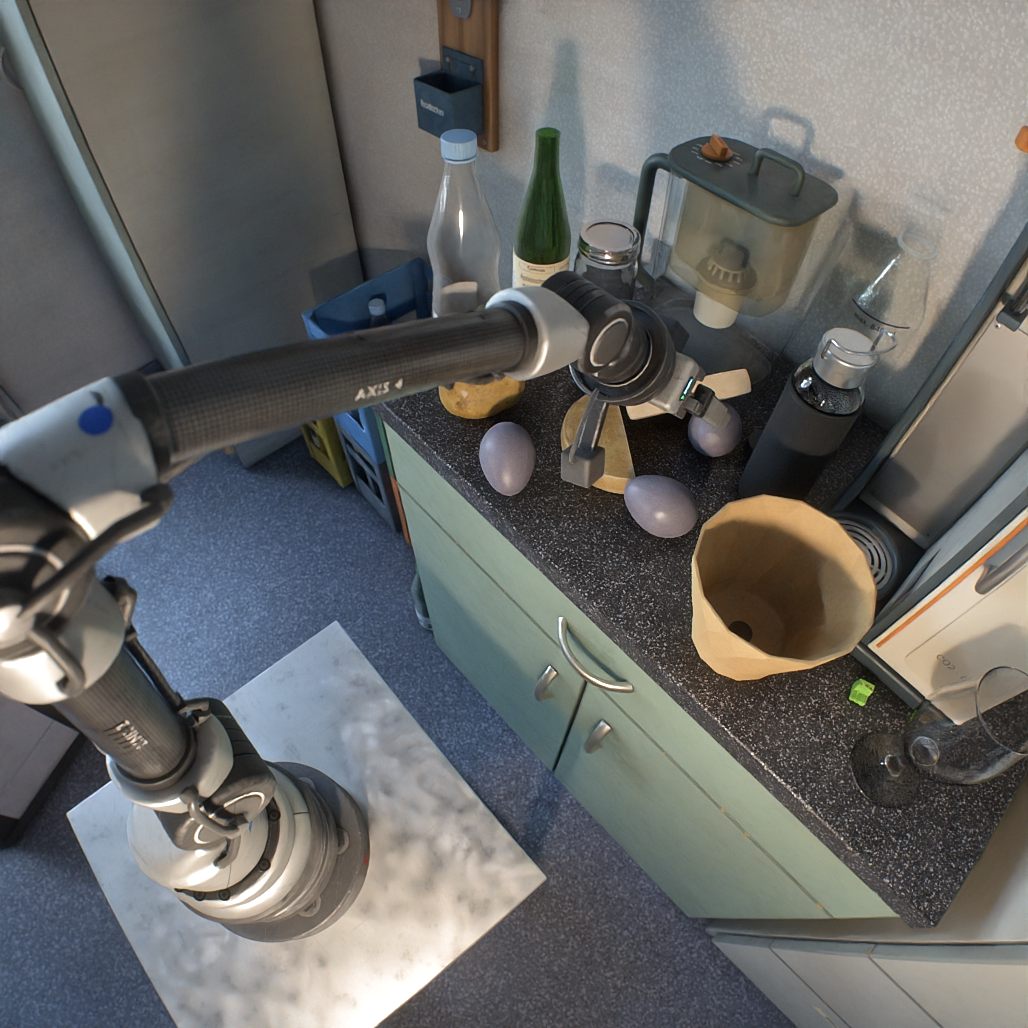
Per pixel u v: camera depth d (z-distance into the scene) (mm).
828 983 749
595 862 1276
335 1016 539
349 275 1618
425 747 684
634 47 694
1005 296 415
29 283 1546
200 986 546
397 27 977
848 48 519
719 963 1163
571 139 866
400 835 634
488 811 648
